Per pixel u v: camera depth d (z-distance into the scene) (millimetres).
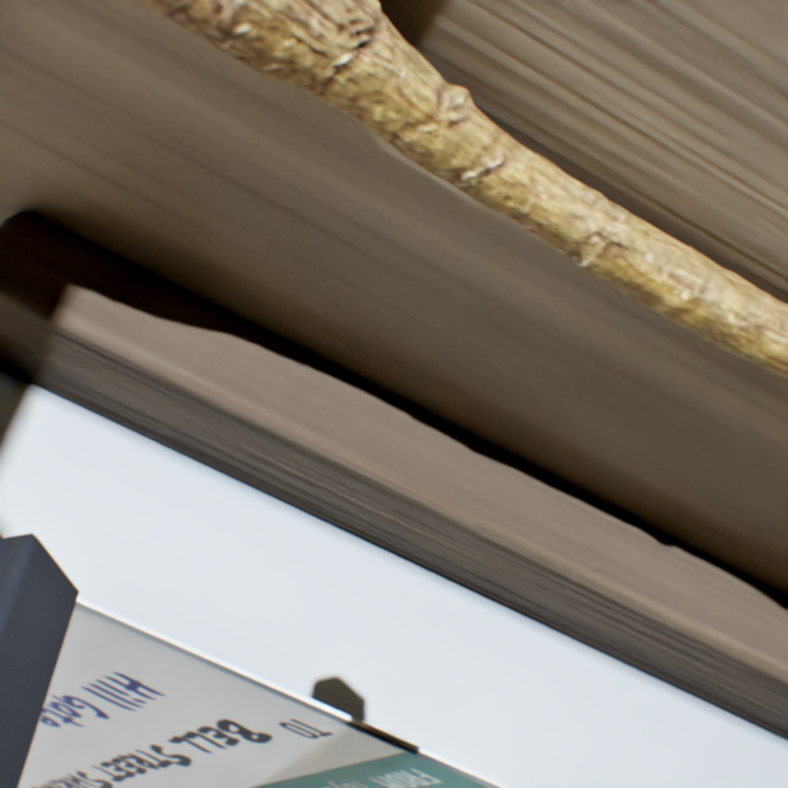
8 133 134
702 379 137
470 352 144
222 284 146
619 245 115
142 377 145
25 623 70
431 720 156
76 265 143
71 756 172
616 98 108
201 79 120
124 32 117
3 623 68
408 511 154
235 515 155
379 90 104
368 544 162
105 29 117
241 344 148
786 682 166
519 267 130
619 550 161
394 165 122
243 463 155
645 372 139
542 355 141
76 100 127
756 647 164
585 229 113
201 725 144
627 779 164
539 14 103
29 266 140
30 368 150
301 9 97
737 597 166
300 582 155
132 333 143
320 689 151
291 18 97
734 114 106
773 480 149
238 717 138
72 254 143
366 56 102
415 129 107
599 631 168
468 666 161
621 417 147
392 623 159
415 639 159
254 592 152
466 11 105
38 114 130
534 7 103
